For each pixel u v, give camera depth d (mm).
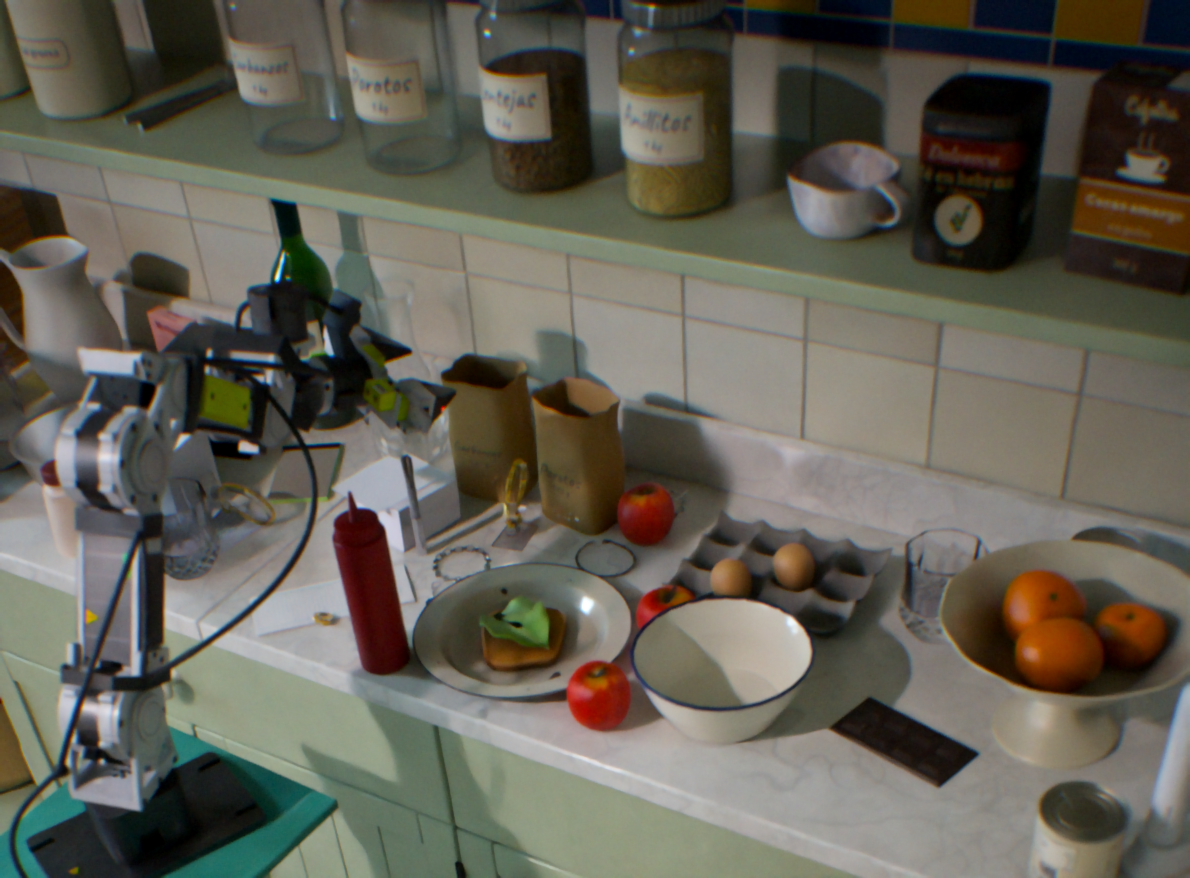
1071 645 1366
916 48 1438
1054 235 1360
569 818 1645
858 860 1426
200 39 1891
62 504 1849
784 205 1456
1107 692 1413
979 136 1251
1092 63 1364
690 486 1870
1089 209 1268
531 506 1874
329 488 1938
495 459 1844
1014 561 1494
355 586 1594
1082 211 1272
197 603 1803
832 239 1397
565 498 1805
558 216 1489
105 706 1416
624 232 1450
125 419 1357
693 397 1831
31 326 2070
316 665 1703
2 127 1810
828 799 1475
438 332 1985
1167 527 1584
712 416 1834
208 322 2164
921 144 1285
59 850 1539
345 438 2030
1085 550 1488
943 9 1403
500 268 1865
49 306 2046
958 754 1489
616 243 1441
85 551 1418
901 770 1492
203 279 2160
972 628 1460
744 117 1573
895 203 1336
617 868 1655
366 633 1637
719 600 1594
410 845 1867
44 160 2181
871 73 1475
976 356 1602
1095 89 1208
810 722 1553
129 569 1366
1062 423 1597
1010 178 1266
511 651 1661
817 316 1673
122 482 1358
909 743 1512
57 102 1784
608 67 1619
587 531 1815
